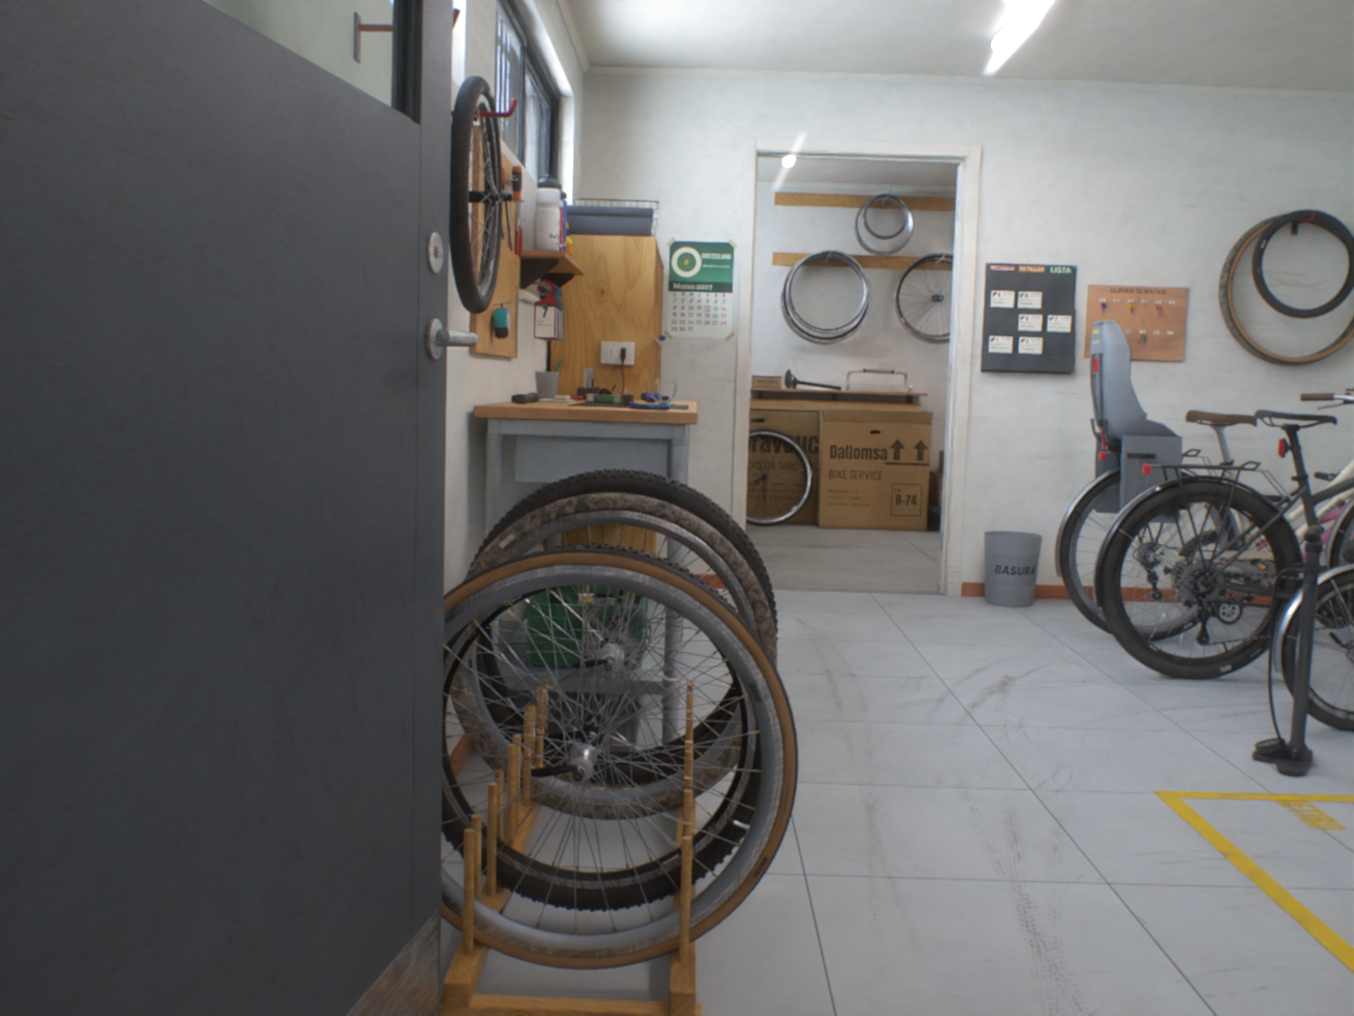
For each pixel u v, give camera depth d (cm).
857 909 244.8
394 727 160.9
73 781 95.3
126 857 102.7
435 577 173.7
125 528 100.8
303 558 133.0
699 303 608.9
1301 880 264.7
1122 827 295.1
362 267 144.6
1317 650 510.3
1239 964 224.5
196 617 112.2
